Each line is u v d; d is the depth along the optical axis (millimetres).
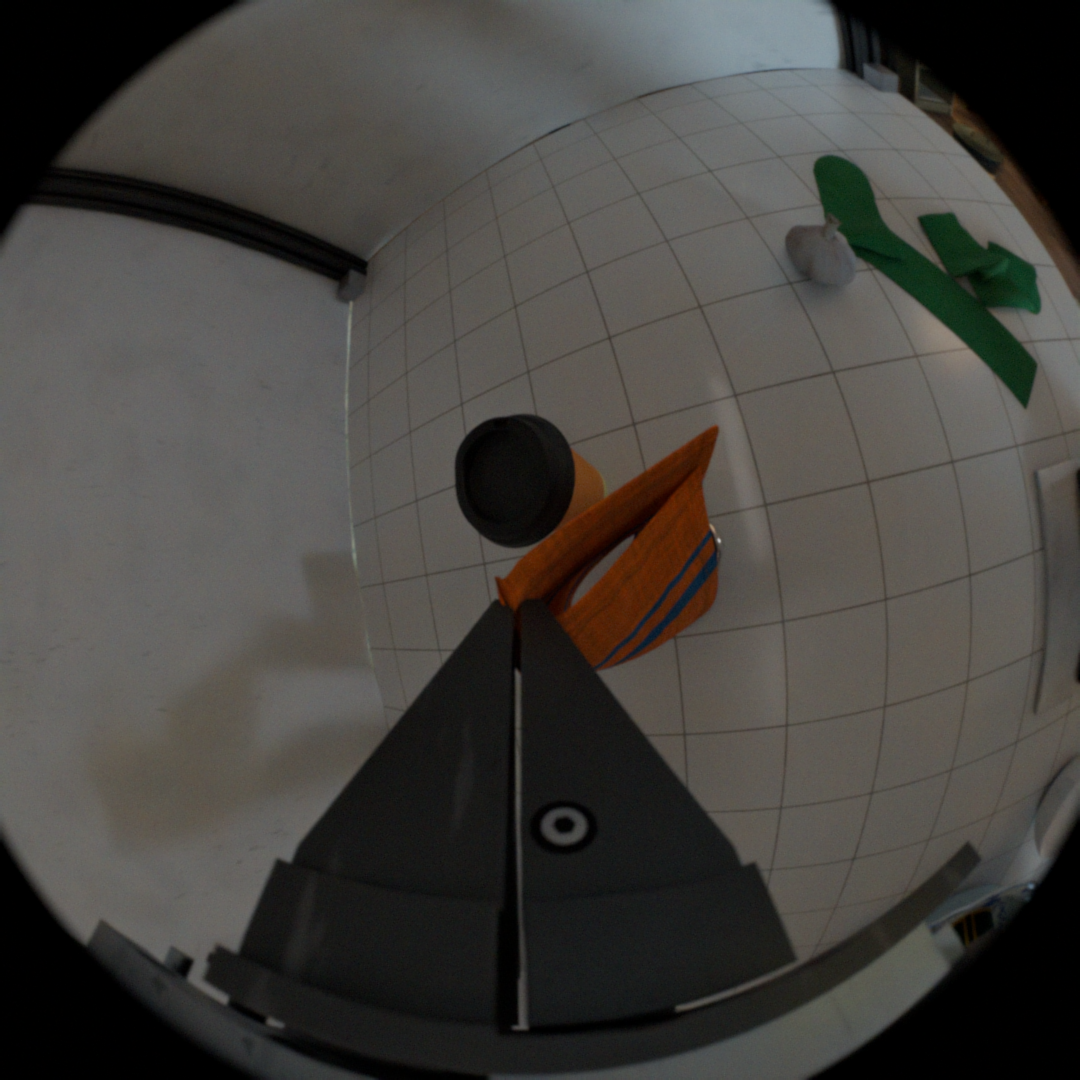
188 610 278
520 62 189
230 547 339
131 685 199
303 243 395
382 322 472
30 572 114
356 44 108
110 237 136
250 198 282
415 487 420
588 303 305
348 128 238
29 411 104
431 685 62
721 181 222
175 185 174
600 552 123
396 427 441
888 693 177
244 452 366
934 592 161
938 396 151
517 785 351
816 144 152
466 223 390
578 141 298
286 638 376
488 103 256
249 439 373
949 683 145
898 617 178
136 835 131
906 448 173
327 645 424
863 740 183
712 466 257
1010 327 86
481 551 369
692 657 264
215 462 330
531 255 337
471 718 55
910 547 174
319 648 414
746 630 243
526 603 93
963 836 91
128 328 208
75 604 160
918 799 140
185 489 294
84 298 136
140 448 244
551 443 204
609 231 289
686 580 131
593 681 64
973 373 126
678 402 268
